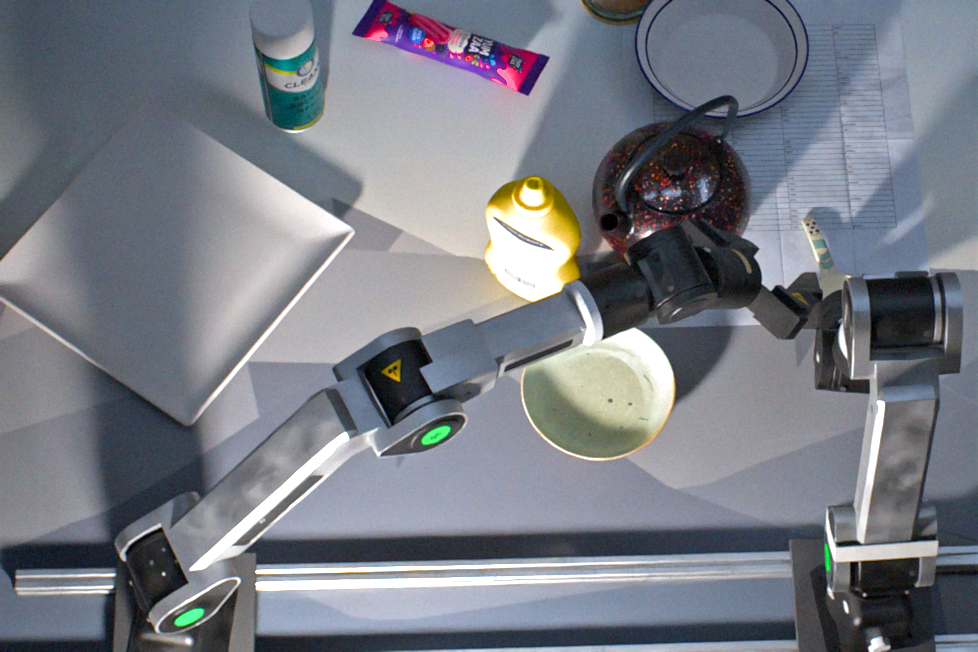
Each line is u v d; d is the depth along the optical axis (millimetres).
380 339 2148
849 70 2686
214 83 2632
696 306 2231
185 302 2505
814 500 2456
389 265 2546
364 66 2653
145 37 2653
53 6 2664
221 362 2473
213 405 2463
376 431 2124
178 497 2213
